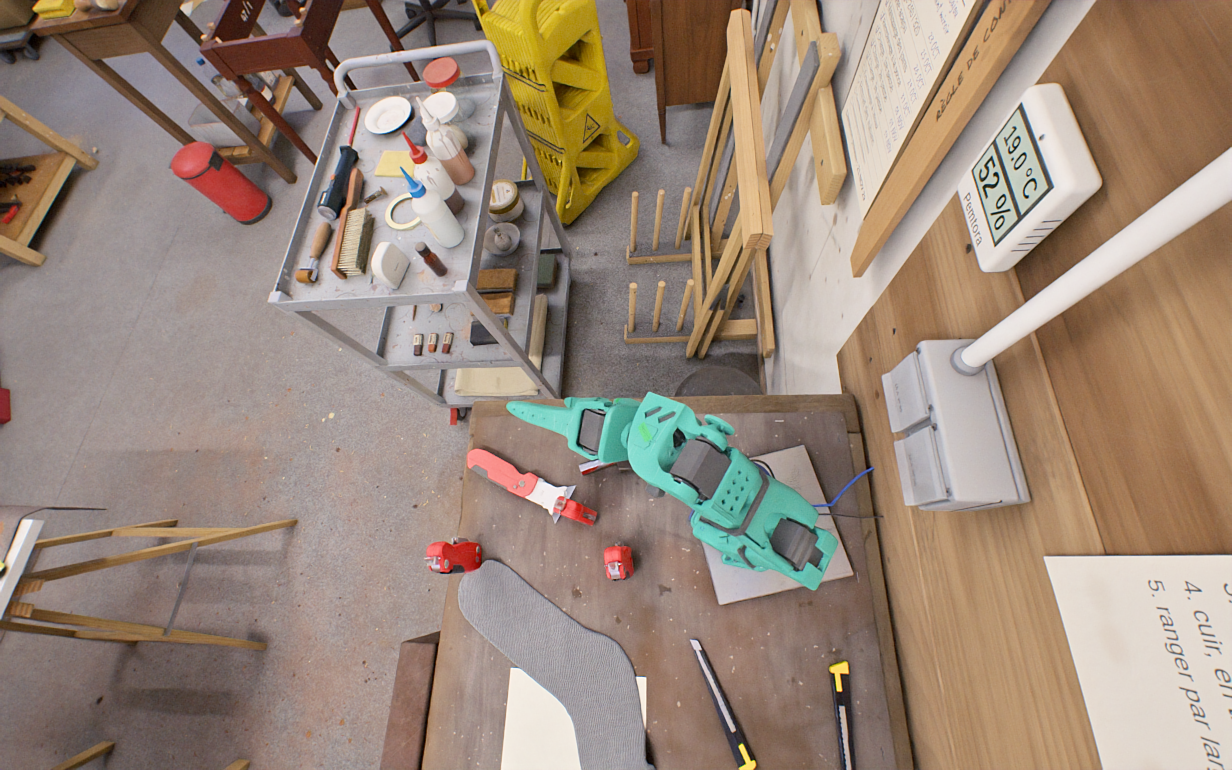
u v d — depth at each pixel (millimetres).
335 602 1541
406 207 1036
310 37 1549
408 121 1139
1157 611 244
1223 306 214
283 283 992
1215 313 217
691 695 553
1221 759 216
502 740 566
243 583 1612
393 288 953
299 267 1020
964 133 439
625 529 632
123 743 1483
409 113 1120
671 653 572
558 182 1905
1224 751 215
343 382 1846
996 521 374
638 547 621
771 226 922
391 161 1091
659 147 2034
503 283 1307
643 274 1815
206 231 2279
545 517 654
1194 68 224
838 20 775
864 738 515
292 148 2406
